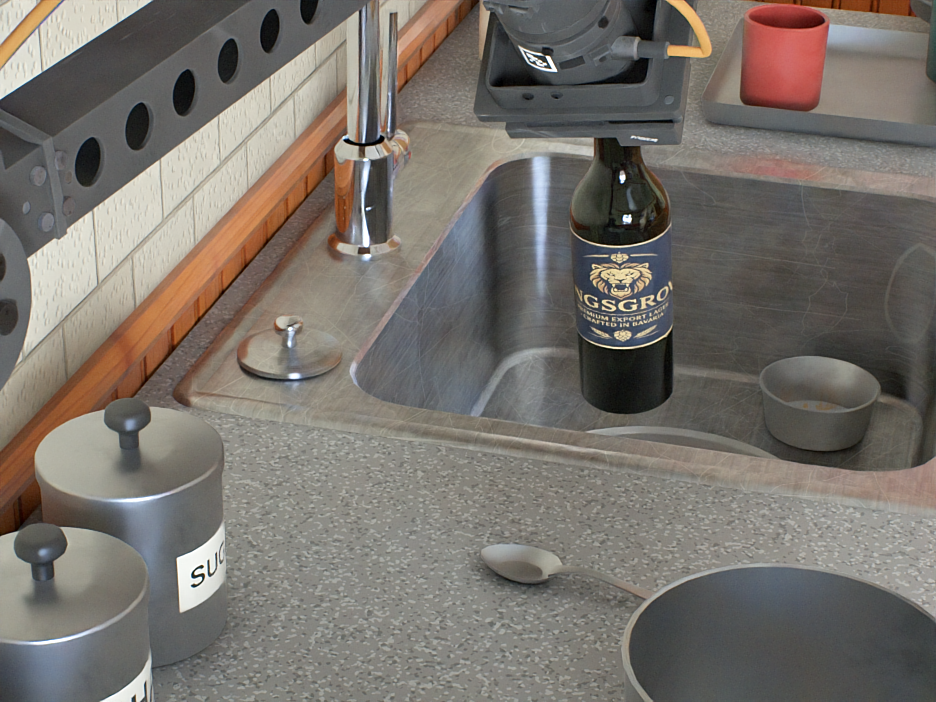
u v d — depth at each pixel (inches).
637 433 62.28
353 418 50.10
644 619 37.50
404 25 70.67
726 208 65.20
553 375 67.13
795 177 64.50
